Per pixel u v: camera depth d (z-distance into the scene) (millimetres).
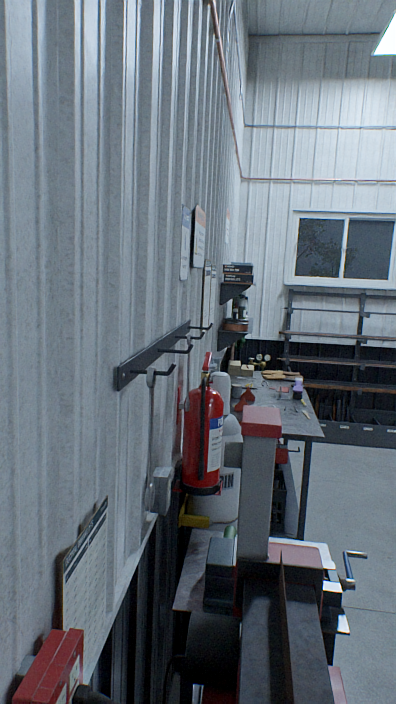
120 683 1234
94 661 915
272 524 3098
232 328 3405
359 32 4950
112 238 894
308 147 5203
